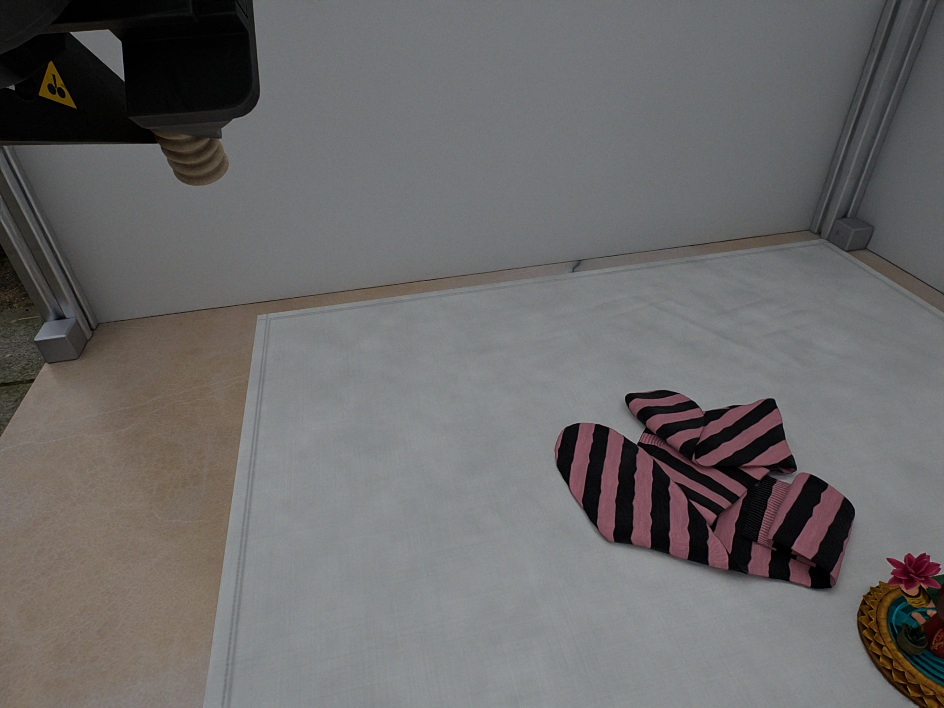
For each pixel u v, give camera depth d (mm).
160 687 301
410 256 610
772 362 501
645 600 331
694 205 650
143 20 122
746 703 287
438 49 503
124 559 362
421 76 513
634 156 600
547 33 515
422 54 503
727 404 460
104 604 338
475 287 615
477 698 292
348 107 514
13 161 473
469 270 635
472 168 570
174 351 537
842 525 352
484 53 513
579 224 632
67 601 340
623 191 621
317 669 305
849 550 353
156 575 353
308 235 573
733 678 296
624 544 361
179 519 385
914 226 602
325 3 466
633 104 569
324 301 601
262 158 523
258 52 476
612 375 492
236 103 135
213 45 135
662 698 290
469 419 454
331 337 548
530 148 572
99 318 575
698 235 674
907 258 615
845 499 365
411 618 326
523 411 460
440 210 588
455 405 467
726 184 643
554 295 598
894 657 294
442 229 600
